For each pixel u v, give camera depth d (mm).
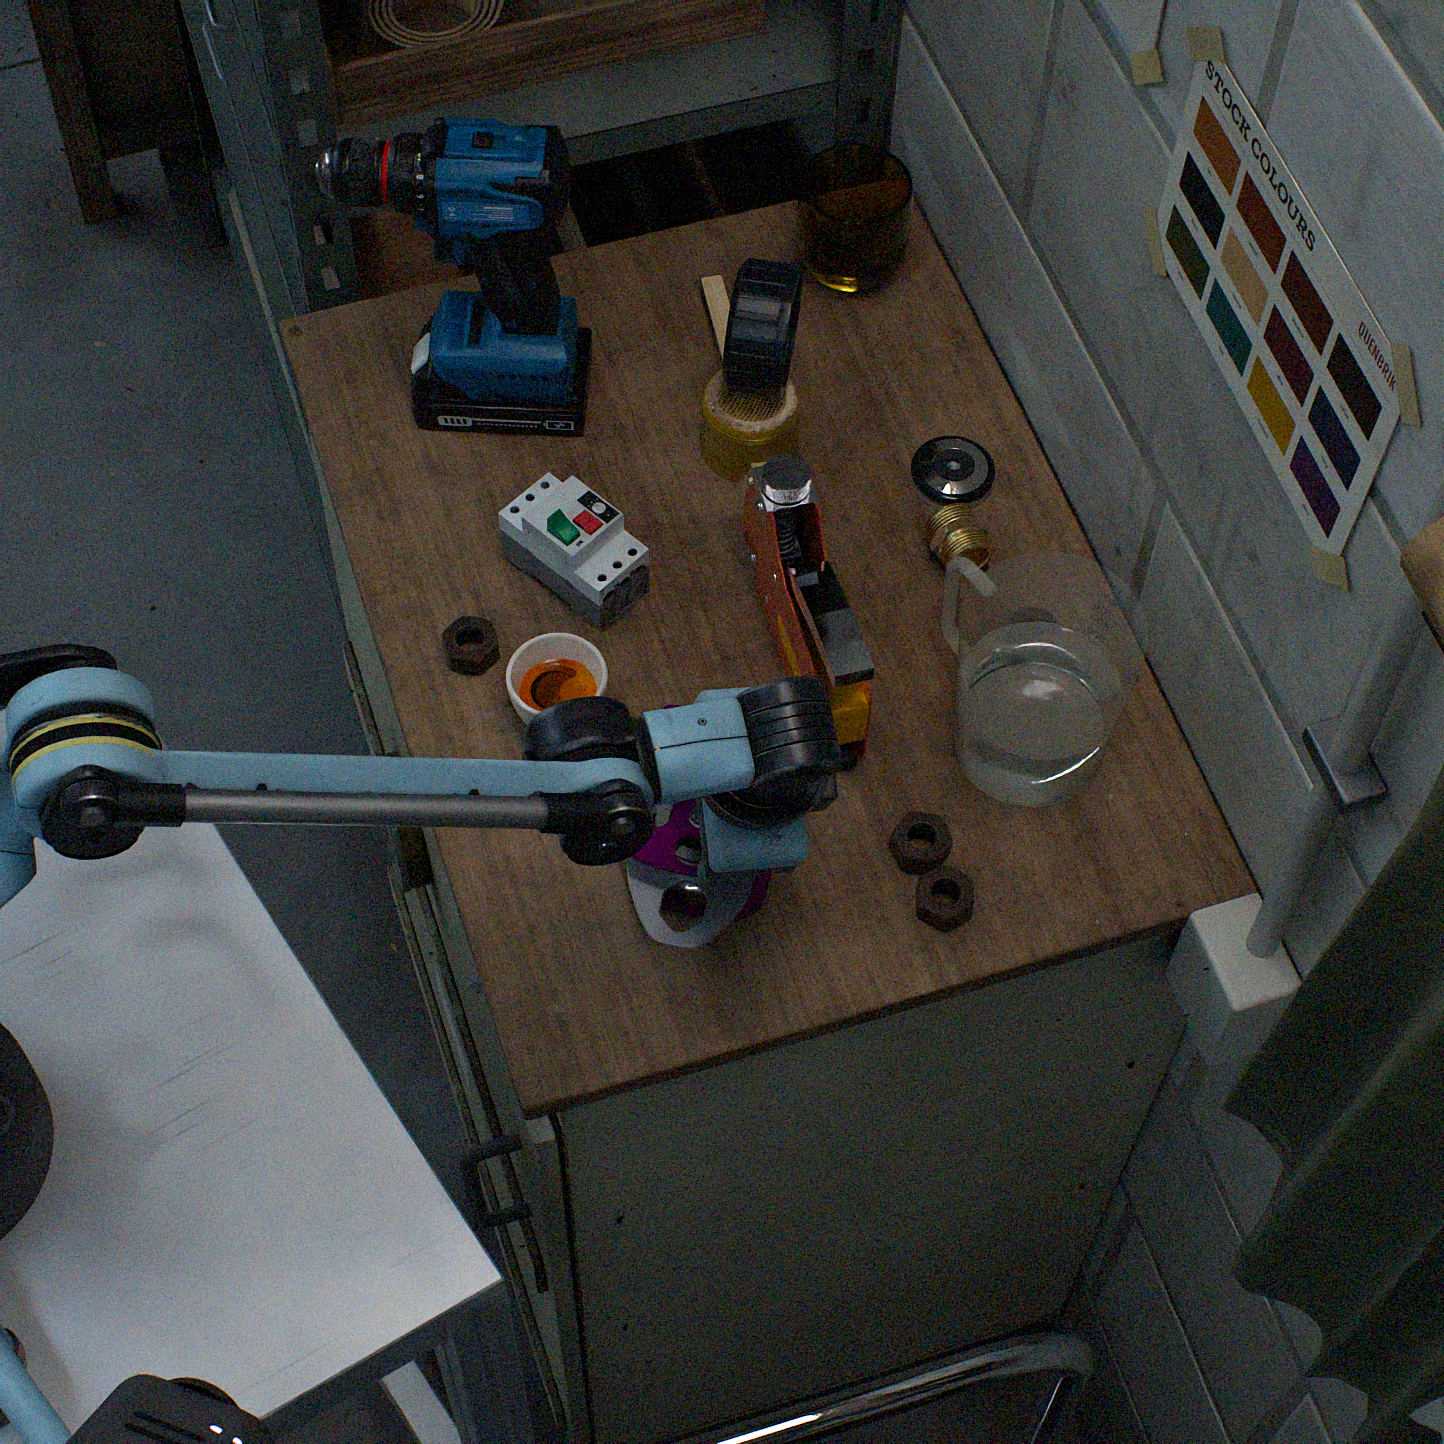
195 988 1504
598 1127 1551
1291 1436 1753
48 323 3041
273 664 2787
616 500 1691
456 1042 2155
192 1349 1387
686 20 1794
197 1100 1466
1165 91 1370
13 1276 1406
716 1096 1569
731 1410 2207
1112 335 1547
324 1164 1447
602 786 1196
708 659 1627
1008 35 1576
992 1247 2036
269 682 2775
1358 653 1326
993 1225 1985
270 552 2866
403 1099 2520
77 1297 1401
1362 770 1332
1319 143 1207
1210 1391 1922
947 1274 2060
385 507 1685
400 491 1693
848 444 1720
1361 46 1138
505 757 1586
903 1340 2190
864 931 1527
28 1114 1410
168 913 1530
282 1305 1402
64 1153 1446
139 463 2930
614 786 1194
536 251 1618
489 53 1757
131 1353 1384
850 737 1566
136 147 3055
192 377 2998
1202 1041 1573
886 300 1788
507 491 1694
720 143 2151
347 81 1734
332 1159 1449
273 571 2853
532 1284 2047
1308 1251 1104
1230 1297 1814
